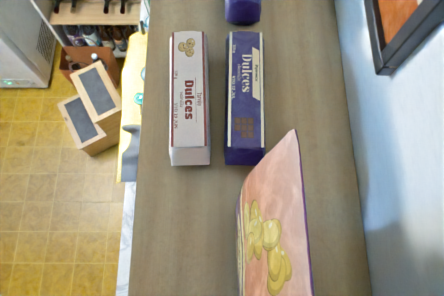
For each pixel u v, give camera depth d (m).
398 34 0.317
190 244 0.417
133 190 1.547
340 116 0.471
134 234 0.421
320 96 0.480
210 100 0.478
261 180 0.268
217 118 0.470
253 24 0.518
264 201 0.259
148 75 0.491
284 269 0.223
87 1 2.384
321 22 0.519
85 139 2.310
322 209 0.431
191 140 0.404
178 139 0.405
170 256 0.413
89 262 2.300
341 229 0.423
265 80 0.488
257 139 0.405
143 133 0.463
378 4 0.372
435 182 0.289
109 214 2.400
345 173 0.446
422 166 0.307
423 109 0.306
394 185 0.355
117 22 2.346
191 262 0.411
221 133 0.463
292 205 0.219
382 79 0.381
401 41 0.312
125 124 1.663
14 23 2.220
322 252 0.415
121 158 1.620
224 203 0.433
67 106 2.386
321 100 0.478
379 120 0.388
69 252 2.320
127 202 1.530
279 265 0.229
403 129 0.338
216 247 0.416
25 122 2.619
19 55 2.278
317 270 0.408
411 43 0.309
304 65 0.496
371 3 0.374
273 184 0.246
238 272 0.334
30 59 2.414
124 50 2.707
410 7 0.311
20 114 2.640
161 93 0.482
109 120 2.212
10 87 2.713
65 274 2.276
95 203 2.425
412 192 0.322
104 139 2.400
